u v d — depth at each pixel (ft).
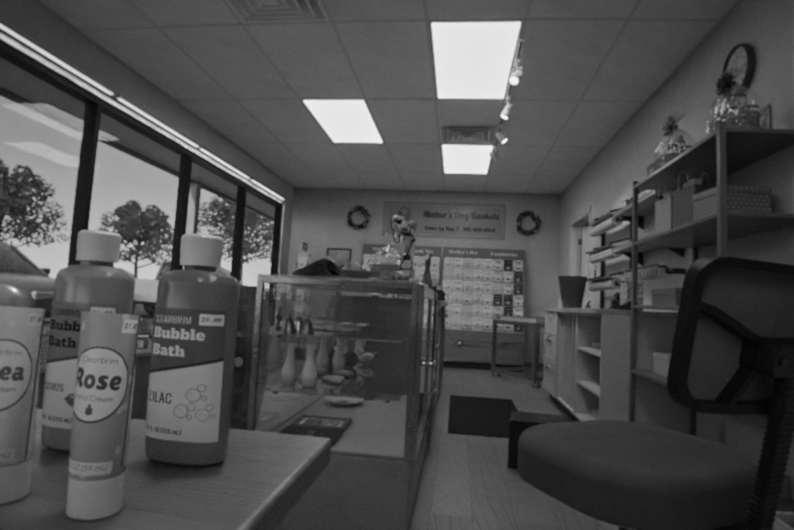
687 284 2.622
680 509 2.837
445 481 8.227
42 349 8.649
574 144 17.290
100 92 11.949
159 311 1.353
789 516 5.672
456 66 12.091
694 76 10.585
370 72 12.663
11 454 1.009
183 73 13.196
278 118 16.289
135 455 1.366
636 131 14.147
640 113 13.863
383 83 13.272
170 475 1.235
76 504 0.959
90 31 11.144
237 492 1.157
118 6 10.099
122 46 11.812
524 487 8.109
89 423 0.978
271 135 18.066
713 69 9.753
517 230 24.851
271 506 1.122
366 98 14.311
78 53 11.163
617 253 14.267
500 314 23.569
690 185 8.683
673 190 9.628
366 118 15.901
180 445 1.303
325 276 5.890
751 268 2.615
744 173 8.556
